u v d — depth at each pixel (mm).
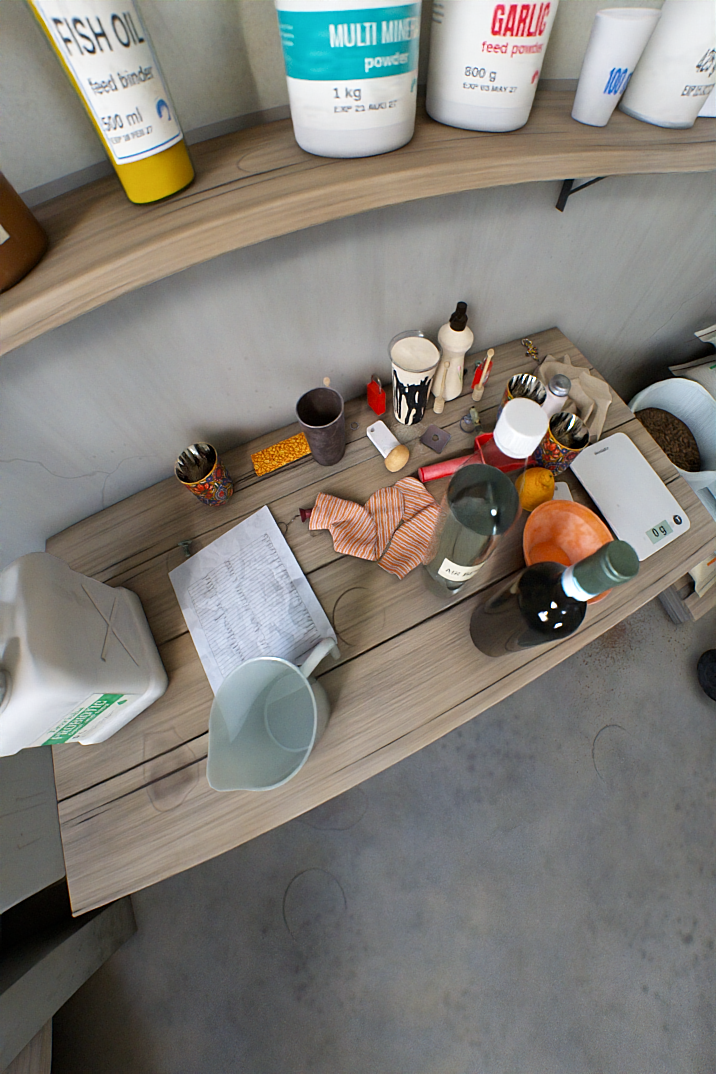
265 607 517
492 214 464
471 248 502
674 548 540
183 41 212
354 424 645
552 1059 774
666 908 894
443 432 628
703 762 1044
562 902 924
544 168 247
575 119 283
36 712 289
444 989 853
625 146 258
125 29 142
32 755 817
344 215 227
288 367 547
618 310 796
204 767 438
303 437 618
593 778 1050
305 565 542
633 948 862
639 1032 784
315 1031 817
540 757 1082
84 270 183
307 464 613
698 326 1055
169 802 421
